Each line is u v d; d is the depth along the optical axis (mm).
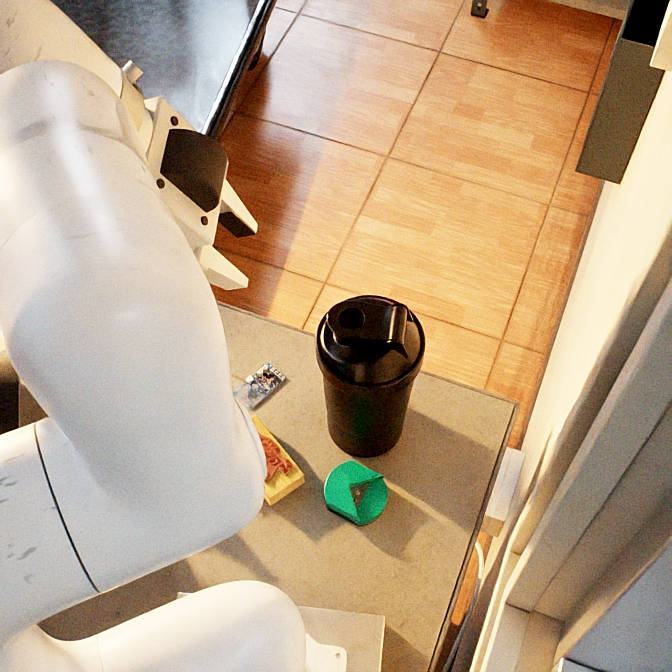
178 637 518
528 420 1679
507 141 2178
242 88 2254
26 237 325
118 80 501
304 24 2386
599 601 459
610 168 1239
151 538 366
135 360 309
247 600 533
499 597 620
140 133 523
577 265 1872
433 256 1989
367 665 785
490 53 2343
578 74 2308
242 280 642
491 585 1112
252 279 1946
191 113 1797
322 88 2260
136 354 309
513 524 1080
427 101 2244
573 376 902
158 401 321
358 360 764
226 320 993
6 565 348
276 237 2008
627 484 390
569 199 2086
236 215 644
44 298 305
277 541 862
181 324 316
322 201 2066
